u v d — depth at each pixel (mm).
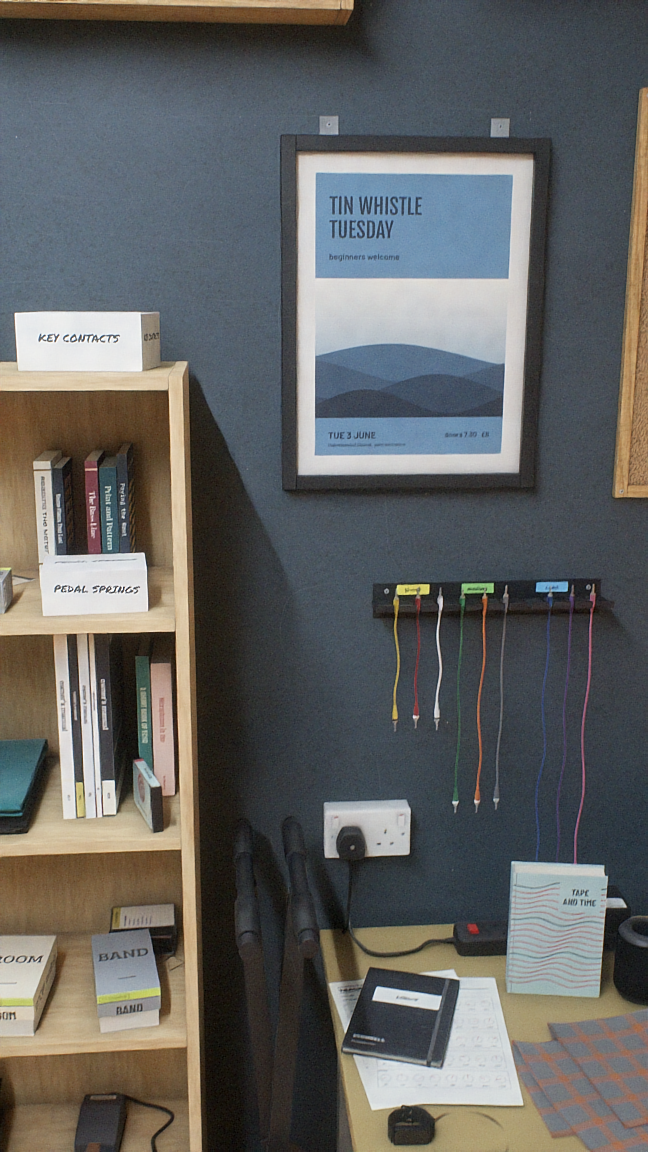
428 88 1684
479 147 1688
